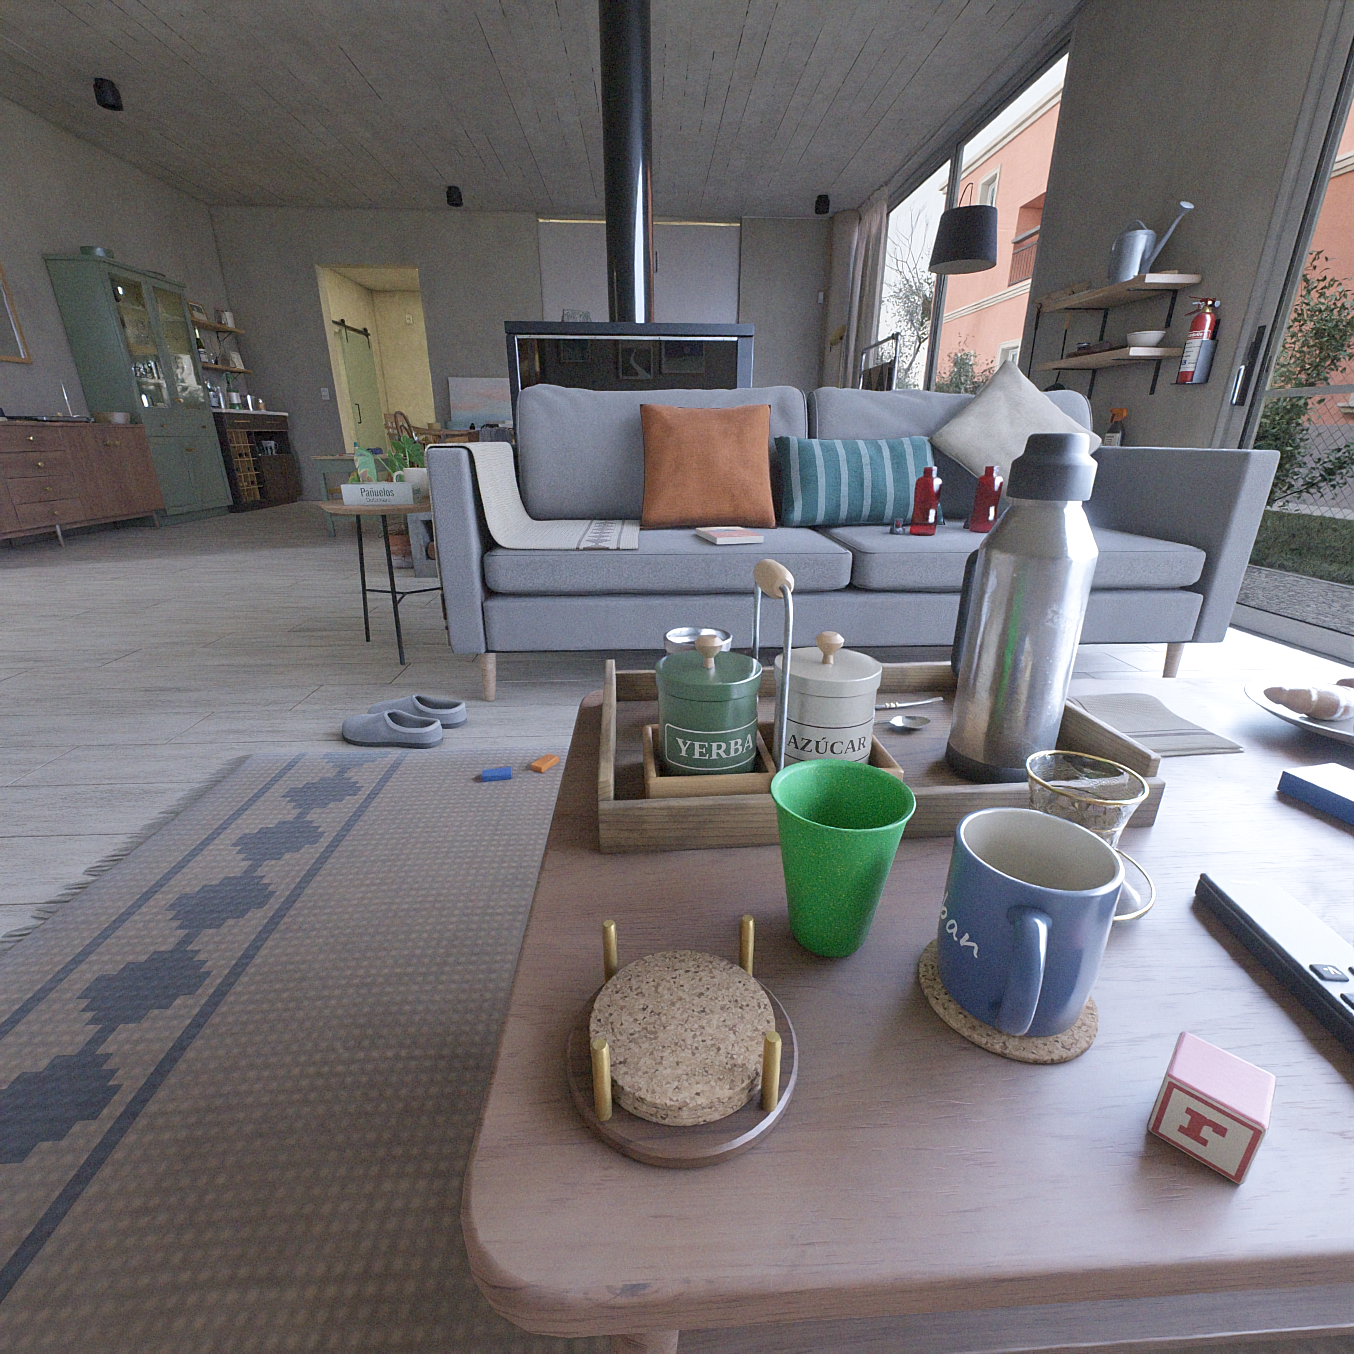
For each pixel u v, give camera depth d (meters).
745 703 0.534
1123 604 1.864
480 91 4.435
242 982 0.930
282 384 7.240
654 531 2.050
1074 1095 0.325
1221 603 1.875
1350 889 0.474
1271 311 2.533
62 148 4.977
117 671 2.163
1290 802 0.586
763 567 0.528
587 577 1.754
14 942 1.011
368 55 4.017
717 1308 0.253
